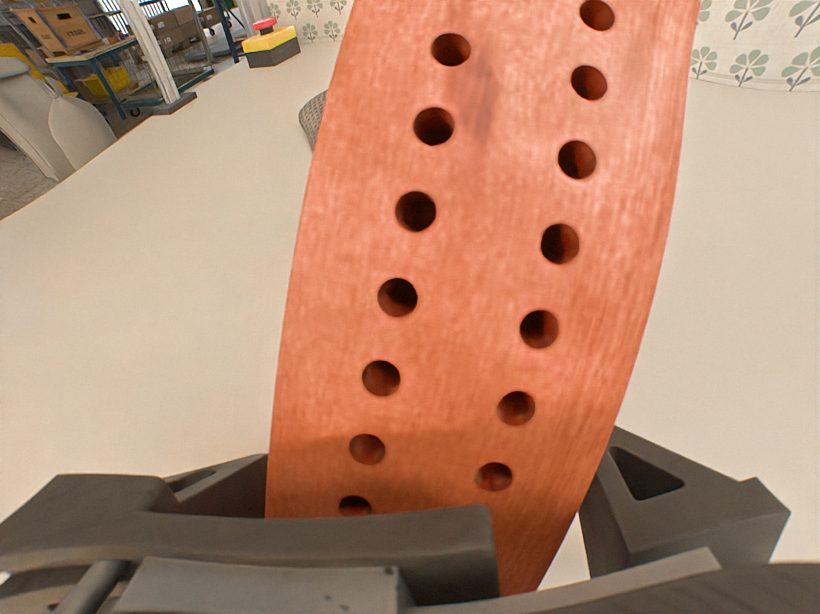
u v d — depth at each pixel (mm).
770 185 267
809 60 354
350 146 70
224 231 306
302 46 669
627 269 69
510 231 70
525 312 72
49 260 338
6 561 51
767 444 149
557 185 68
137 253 310
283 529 51
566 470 76
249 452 187
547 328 79
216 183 360
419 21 65
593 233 68
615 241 68
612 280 69
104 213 376
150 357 233
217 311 251
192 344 236
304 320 76
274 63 598
